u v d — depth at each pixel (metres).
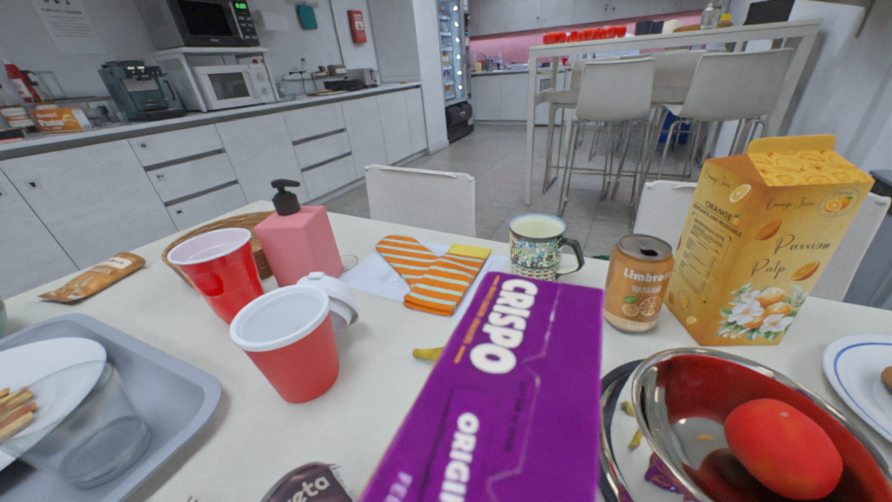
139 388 0.381
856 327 0.392
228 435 0.327
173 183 1.926
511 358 0.124
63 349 0.422
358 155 3.208
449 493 0.087
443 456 0.095
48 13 1.795
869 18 1.242
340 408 0.345
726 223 0.333
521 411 0.105
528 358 0.124
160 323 0.489
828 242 0.309
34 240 1.502
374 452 0.303
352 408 0.344
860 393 0.311
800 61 1.568
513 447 0.096
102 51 1.993
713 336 0.372
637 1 4.478
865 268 1.110
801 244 0.311
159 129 1.868
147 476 0.279
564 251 1.972
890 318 0.400
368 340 0.428
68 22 1.861
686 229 0.396
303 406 0.350
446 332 0.431
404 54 3.833
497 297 0.157
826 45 1.503
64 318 0.480
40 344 0.427
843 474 0.235
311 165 2.804
